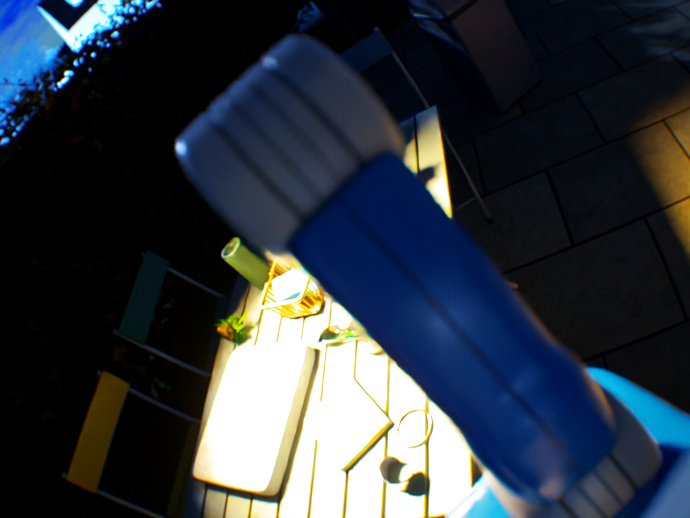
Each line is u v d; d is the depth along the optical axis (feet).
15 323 5.841
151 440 7.712
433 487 2.207
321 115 0.707
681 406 3.464
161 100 11.253
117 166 9.275
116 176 9.189
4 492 4.828
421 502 2.187
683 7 6.431
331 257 0.756
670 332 3.963
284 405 3.035
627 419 0.897
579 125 6.478
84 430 4.169
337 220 0.749
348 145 0.725
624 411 0.911
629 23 7.142
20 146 6.968
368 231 0.756
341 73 0.690
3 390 5.613
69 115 8.462
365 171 0.743
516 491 0.850
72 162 8.308
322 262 0.757
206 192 0.704
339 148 0.716
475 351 0.798
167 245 10.045
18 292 6.523
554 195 6.034
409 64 11.218
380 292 0.770
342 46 15.367
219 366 3.945
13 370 5.933
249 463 2.882
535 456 0.818
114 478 6.862
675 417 1.227
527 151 6.848
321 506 2.504
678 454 1.138
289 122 0.696
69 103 8.301
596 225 5.320
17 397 5.521
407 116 6.425
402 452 2.449
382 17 15.060
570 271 5.199
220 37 14.440
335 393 2.947
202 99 12.599
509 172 6.819
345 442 2.661
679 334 3.881
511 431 0.806
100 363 7.350
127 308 5.214
